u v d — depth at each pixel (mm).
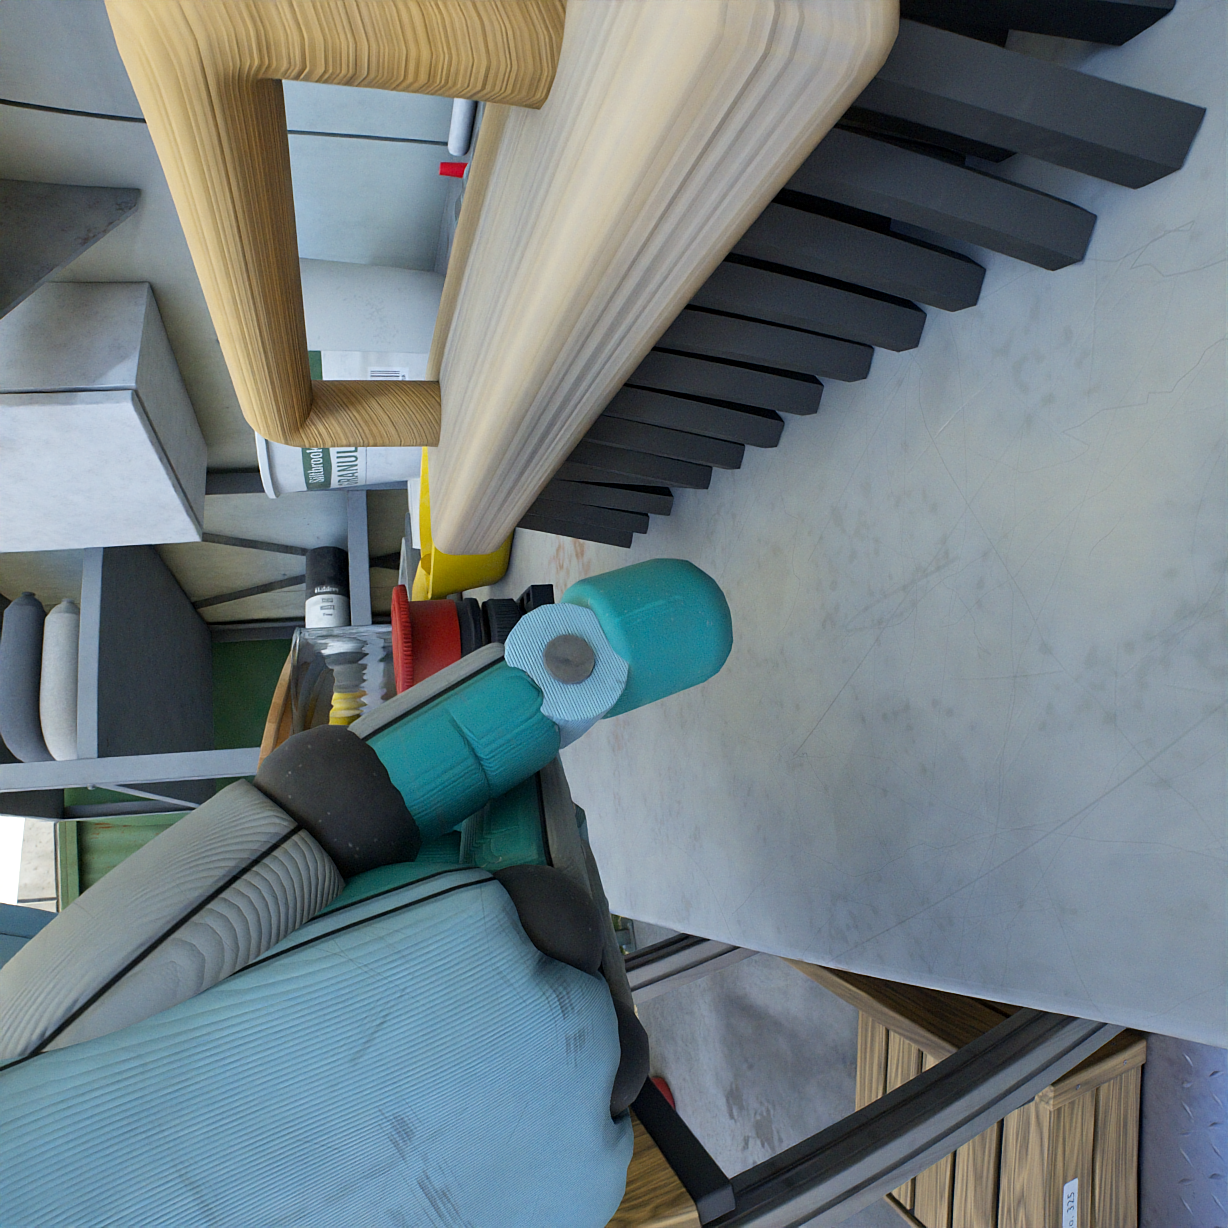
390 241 682
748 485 163
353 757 83
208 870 69
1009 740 97
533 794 101
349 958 67
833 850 139
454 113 468
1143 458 74
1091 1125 656
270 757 84
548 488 190
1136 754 78
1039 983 91
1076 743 86
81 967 61
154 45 65
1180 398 69
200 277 109
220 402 892
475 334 130
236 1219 53
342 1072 60
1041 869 92
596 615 101
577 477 178
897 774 121
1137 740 78
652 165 63
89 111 480
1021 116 62
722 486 174
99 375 622
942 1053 650
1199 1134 629
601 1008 76
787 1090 1746
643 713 232
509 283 101
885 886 124
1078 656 85
